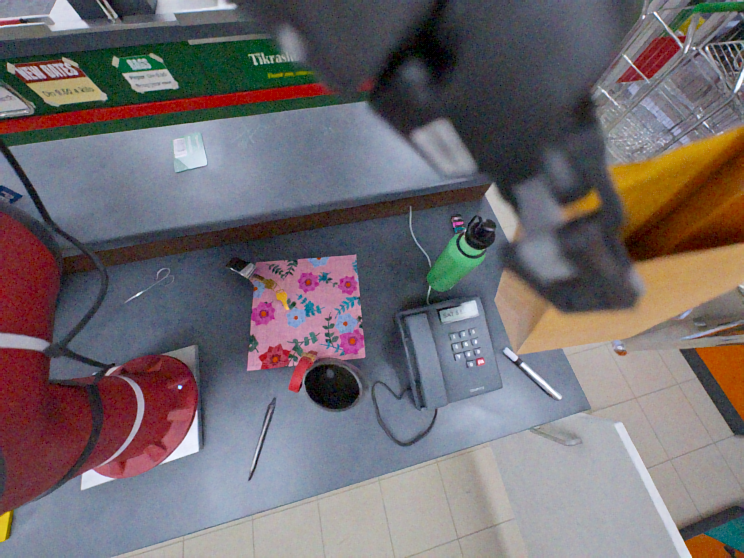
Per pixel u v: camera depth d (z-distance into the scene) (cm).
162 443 42.9
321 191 39.3
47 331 23.8
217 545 102.3
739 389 118.0
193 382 46.9
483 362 48.5
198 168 40.1
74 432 28.0
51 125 120.1
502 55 5.8
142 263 58.2
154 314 53.8
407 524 107.4
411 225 65.2
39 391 22.3
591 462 54.4
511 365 52.7
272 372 50.3
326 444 46.0
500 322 56.2
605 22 5.7
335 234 63.2
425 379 43.4
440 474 114.7
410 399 49.5
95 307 26.5
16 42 92.9
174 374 47.2
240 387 49.1
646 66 124.9
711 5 88.7
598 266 7.2
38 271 24.1
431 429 46.1
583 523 60.2
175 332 52.5
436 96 6.7
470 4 5.1
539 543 80.9
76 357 26.0
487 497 112.1
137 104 121.4
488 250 63.2
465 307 50.0
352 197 39.2
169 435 43.5
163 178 39.1
